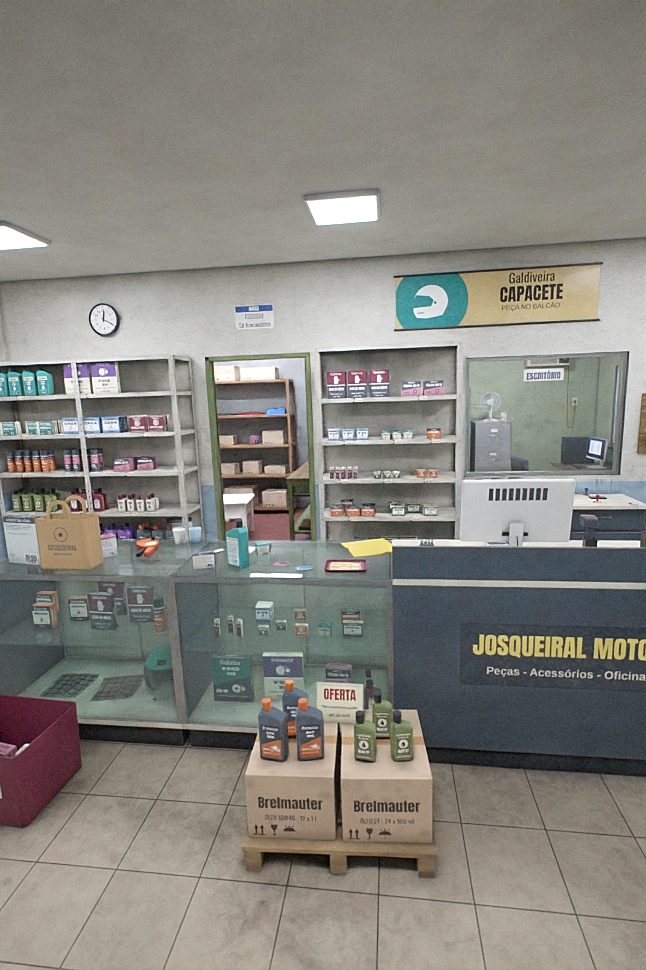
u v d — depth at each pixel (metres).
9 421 4.409
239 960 1.568
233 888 1.797
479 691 2.253
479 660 2.226
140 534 4.174
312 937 1.627
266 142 2.088
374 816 1.825
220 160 2.231
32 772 2.106
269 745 1.886
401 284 3.870
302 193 2.622
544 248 3.705
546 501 2.285
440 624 2.220
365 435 3.789
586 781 2.230
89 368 3.996
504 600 2.163
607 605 2.110
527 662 2.199
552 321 3.773
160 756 2.474
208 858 1.917
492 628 2.192
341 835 1.879
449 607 2.200
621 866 1.833
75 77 1.637
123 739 2.582
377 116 1.921
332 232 3.263
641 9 1.426
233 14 1.391
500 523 2.344
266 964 1.555
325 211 2.804
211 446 4.305
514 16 1.434
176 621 2.385
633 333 3.732
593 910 1.683
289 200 2.709
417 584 2.200
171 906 1.742
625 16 1.451
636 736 2.198
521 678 2.216
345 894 1.762
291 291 3.991
